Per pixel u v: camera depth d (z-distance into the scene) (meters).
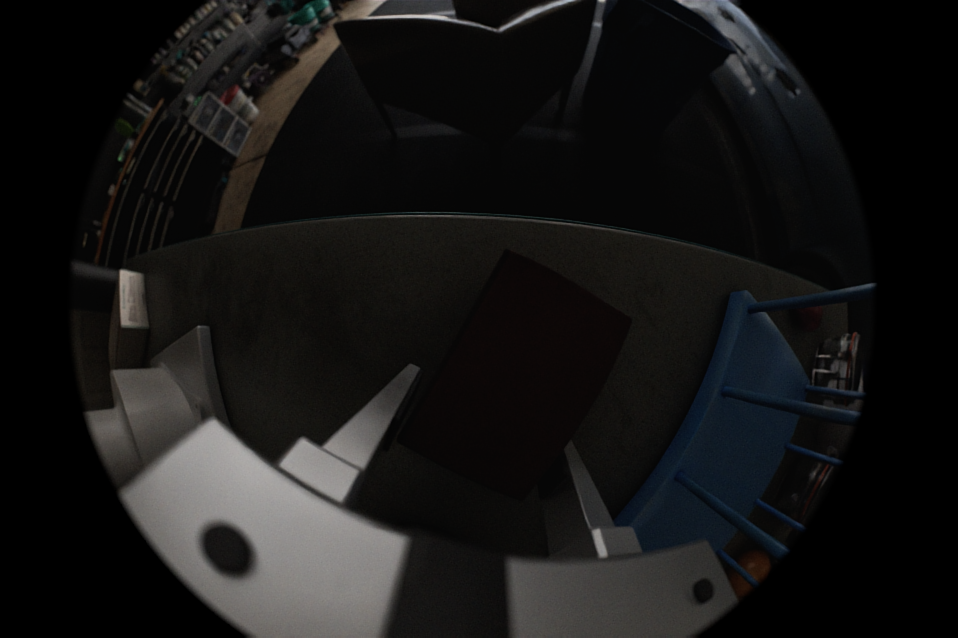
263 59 1.219
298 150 1.190
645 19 0.353
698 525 0.083
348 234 0.139
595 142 1.047
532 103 0.669
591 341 0.074
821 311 0.072
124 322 0.113
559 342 0.074
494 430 0.073
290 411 0.132
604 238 0.128
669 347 0.118
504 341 0.076
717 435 0.092
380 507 0.122
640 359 0.120
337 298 0.135
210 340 0.140
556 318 0.075
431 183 1.080
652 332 0.120
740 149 0.977
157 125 0.414
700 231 0.961
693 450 0.094
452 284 0.131
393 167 1.107
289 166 1.181
